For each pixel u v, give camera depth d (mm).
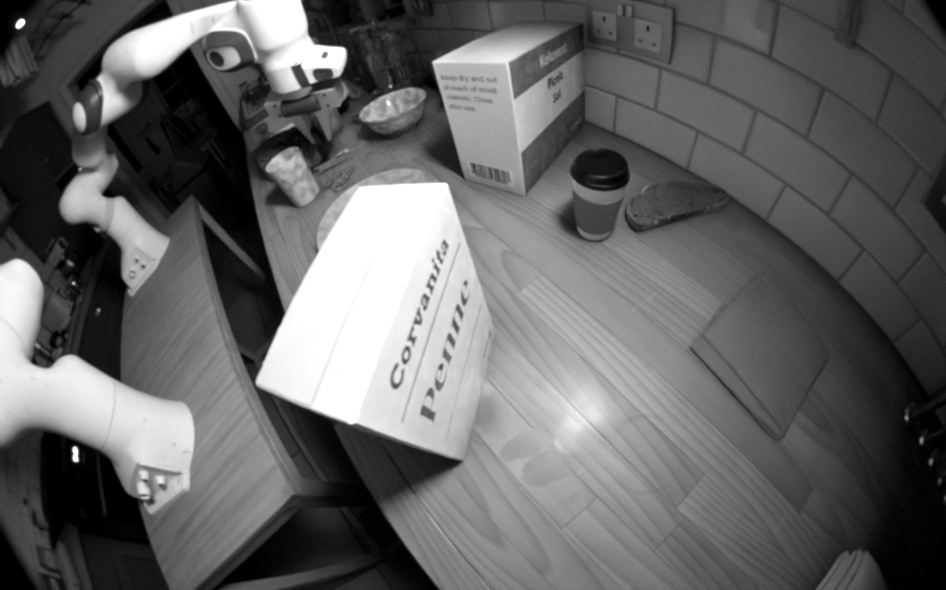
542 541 228
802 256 314
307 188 542
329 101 443
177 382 388
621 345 314
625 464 251
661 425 262
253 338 1594
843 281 265
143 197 1563
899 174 122
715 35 245
